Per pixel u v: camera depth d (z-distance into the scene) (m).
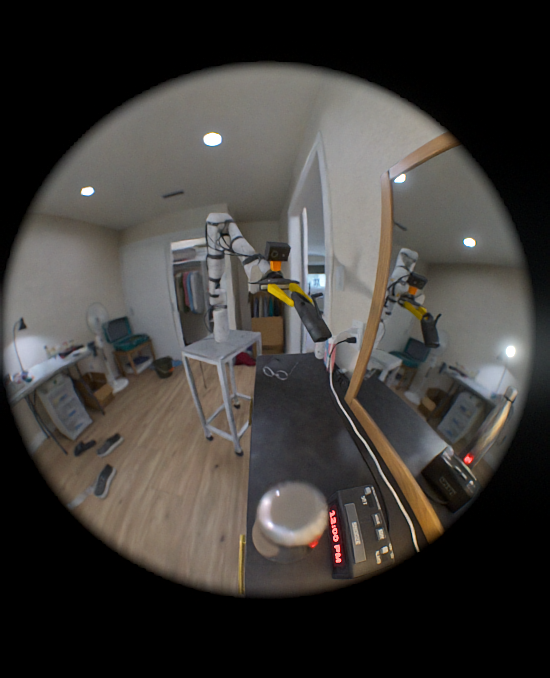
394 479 0.196
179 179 1.145
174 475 0.771
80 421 0.858
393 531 0.096
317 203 1.893
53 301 0.906
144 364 2.202
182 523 0.468
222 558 0.307
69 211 0.764
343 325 0.663
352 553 0.070
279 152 0.939
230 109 0.453
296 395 0.512
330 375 0.575
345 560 0.064
